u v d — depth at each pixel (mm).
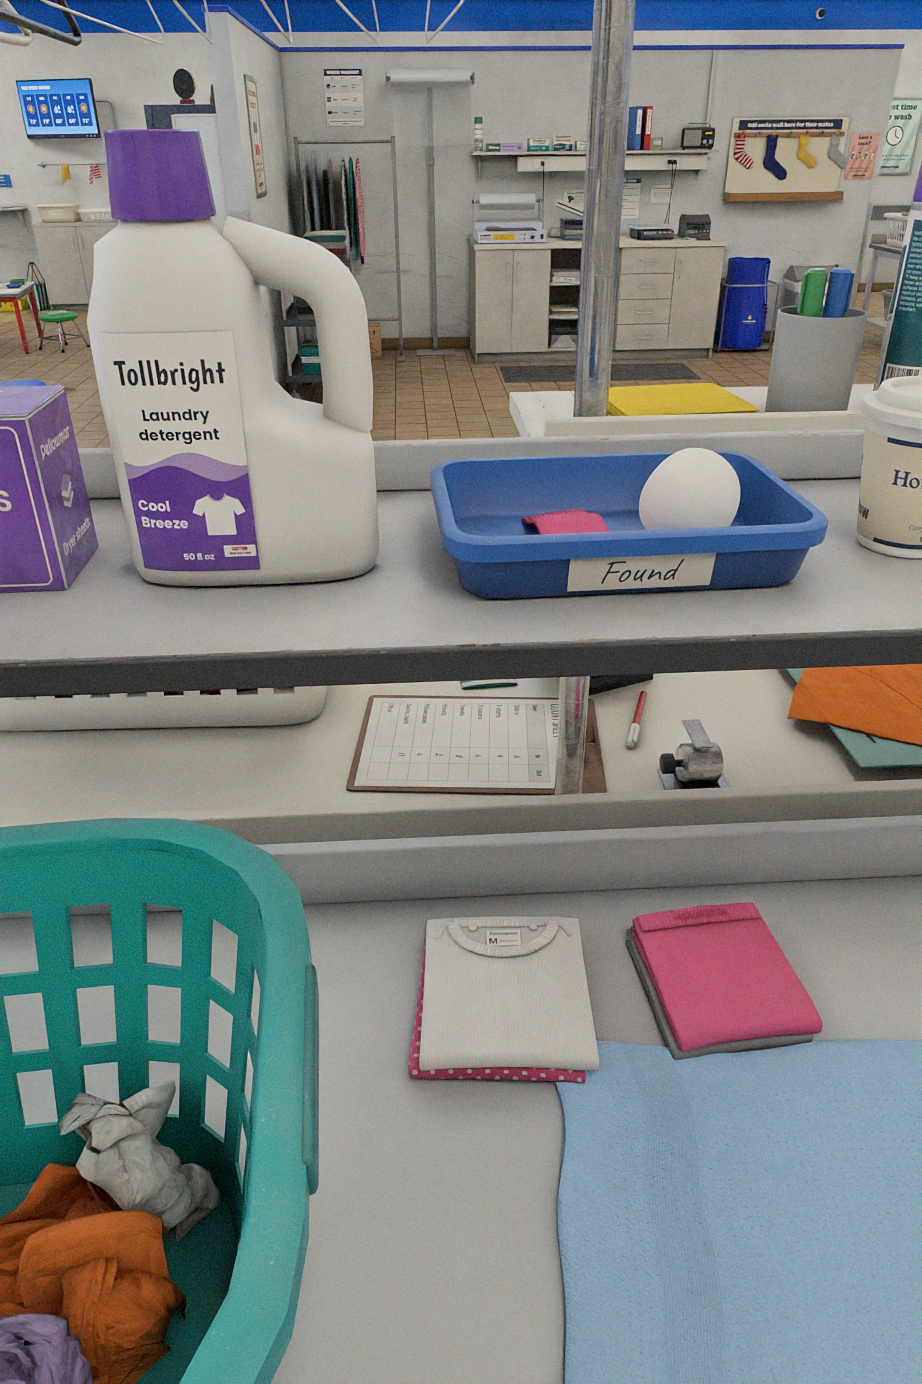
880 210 10805
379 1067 809
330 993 880
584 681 990
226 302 522
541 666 540
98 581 617
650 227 7500
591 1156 730
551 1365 611
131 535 593
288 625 558
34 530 583
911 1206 696
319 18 9610
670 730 1267
